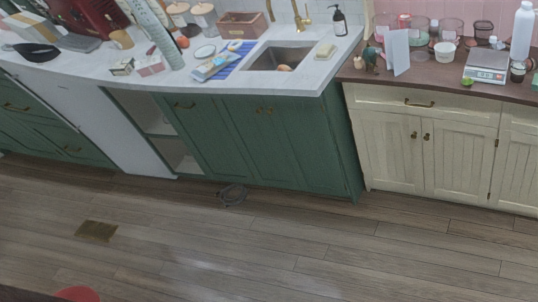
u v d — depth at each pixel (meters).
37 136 2.232
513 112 1.649
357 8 1.687
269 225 2.308
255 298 2.100
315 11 1.724
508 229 2.323
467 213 2.364
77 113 1.944
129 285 2.116
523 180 2.036
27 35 1.687
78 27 1.715
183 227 2.303
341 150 1.961
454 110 1.708
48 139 2.241
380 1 1.632
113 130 2.027
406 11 1.667
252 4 1.716
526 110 1.623
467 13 1.627
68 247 2.231
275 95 1.621
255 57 1.706
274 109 1.706
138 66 1.589
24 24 1.665
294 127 1.817
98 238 2.262
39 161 2.575
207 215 2.342
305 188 2.270
